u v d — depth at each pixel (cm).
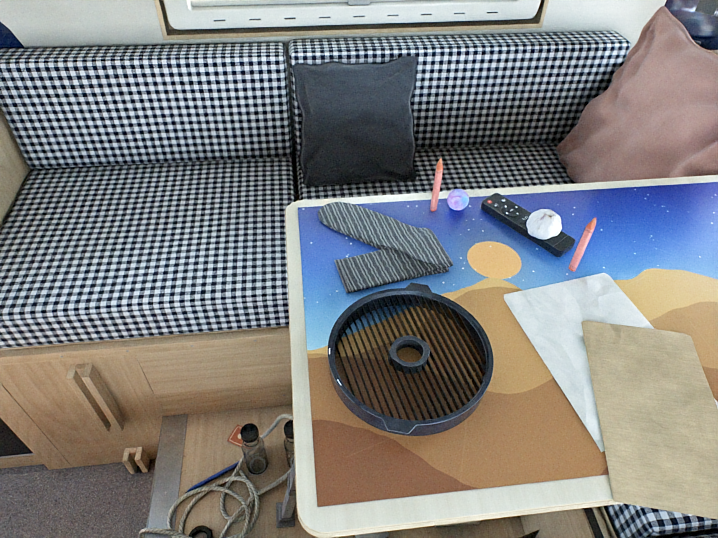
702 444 60.7
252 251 116.1
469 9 129.5
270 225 122.2
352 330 68.3
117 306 105.4
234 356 123.9
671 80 109.6
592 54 131.1
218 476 127.4
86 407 125.3
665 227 87.3
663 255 82.7
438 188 86.1
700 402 64.3
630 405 64.0
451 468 58.5
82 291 107.6
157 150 135.6
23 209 125.4
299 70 123.9
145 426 141.7
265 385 134.1
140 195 129.6
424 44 127.2
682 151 105.4
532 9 131.3
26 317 104.1
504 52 128.3
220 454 131.9
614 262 81.4
